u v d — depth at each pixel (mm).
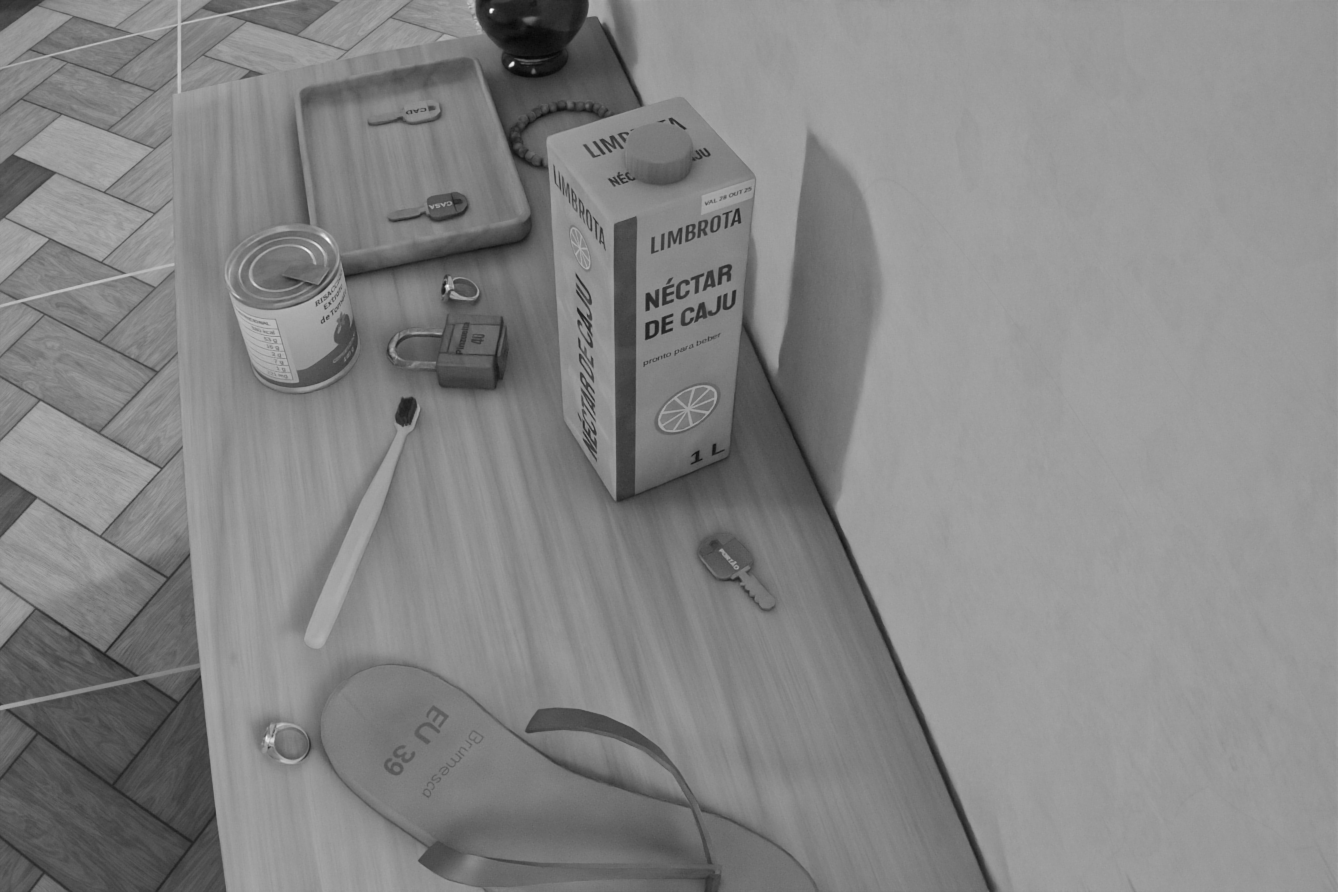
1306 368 292
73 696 1172
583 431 700
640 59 899
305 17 1871
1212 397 336
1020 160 412
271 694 624
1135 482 387
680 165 544
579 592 662
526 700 624
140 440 1364
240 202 849
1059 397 424
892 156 515
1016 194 421
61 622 1222
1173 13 308
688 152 543
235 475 707
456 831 565
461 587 664
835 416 661
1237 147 298
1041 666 481
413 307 786
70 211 1602
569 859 559
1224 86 296
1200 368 339
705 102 764
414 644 643
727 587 664
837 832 583
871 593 664
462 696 605
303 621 650
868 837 581
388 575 668
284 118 906
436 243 798
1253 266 304
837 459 673
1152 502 379
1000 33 402
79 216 1595
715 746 610
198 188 859
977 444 499
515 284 798
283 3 1899
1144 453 378
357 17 1867
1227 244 313
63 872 1063
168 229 1574
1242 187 301
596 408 660
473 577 667
